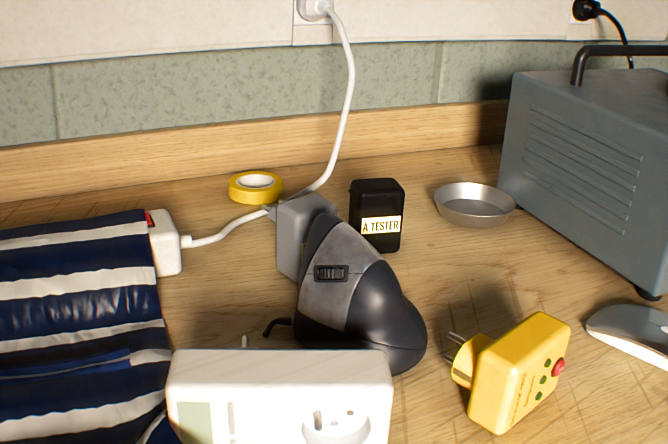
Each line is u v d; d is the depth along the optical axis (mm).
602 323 501
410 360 457
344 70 796
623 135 546
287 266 562
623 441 404
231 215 676
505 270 600
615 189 565
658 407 434
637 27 884
